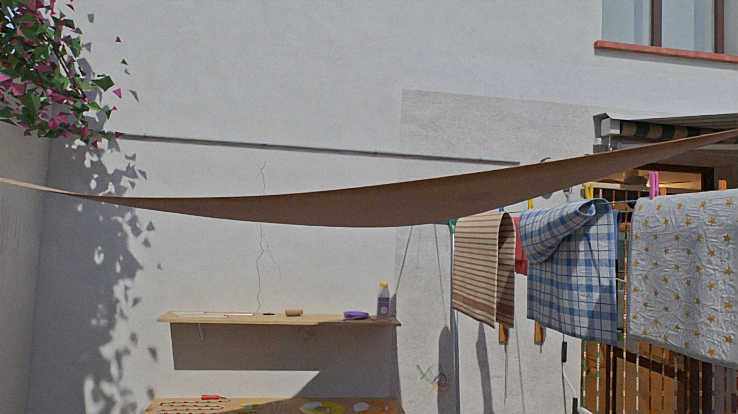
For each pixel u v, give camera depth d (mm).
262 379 2678
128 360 2582
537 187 761
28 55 1983
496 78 2981
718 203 920
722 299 896
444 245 2874
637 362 2966
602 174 729
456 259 2322
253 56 2770
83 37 2640
